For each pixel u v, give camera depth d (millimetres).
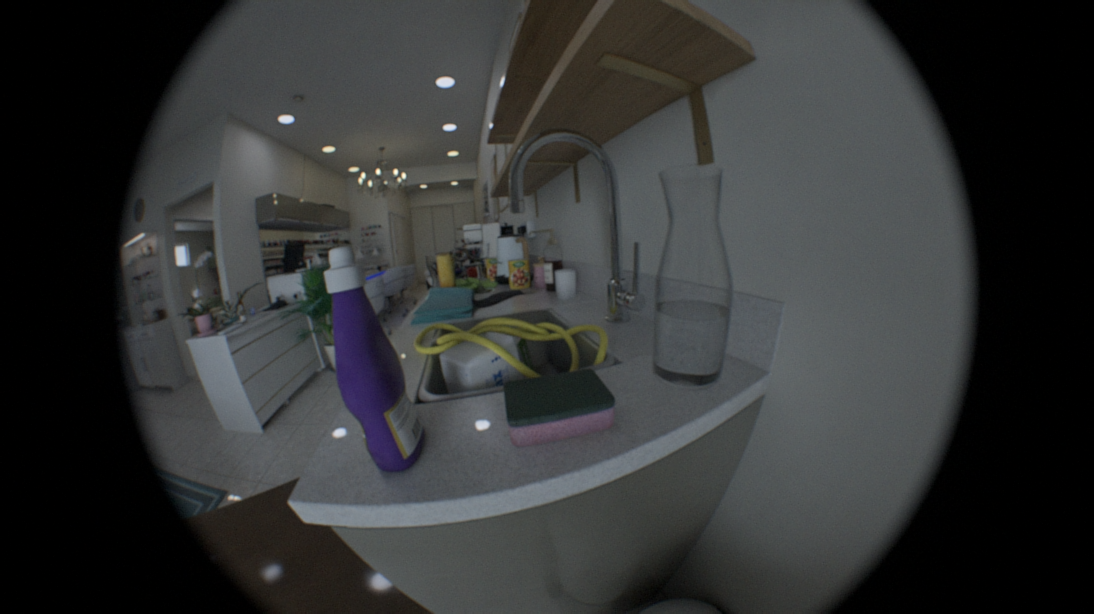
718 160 285
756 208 248
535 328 439
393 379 167
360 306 153
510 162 661
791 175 193
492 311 634
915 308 82
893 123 68
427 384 303
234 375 902
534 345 624
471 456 184
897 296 100
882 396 107
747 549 220
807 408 192
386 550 128
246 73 810
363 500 125
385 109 2407
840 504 115
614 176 442
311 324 1955
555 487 162
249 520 242
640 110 370
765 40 152
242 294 1518
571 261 825
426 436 206
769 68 167
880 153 92
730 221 290
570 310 596
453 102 2650
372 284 2664
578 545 190
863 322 136
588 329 428
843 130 120
